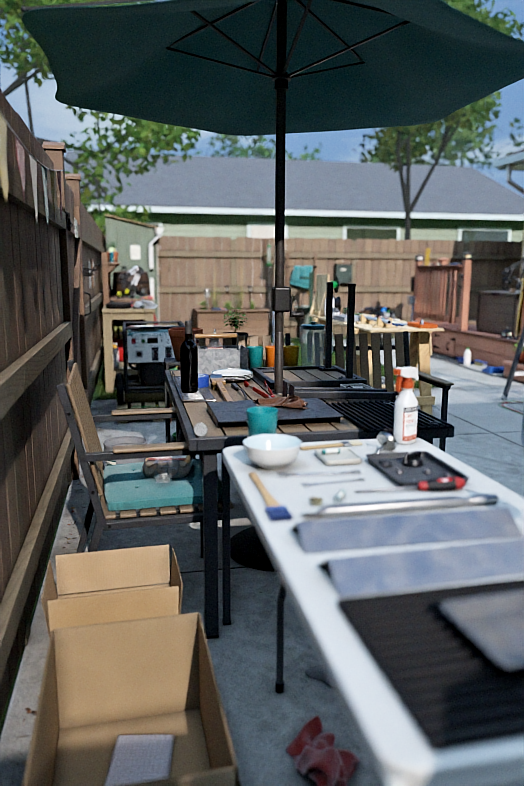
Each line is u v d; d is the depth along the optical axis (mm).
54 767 1579
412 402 1820
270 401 2324
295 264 11146
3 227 1950
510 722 708
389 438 1735
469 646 840
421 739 682
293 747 1648
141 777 1546
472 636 811
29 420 2311
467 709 717
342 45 2721
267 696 1864
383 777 663
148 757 1610
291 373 3120
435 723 686
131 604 1807
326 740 1653
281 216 2575
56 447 3089
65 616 1769
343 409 2326
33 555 2056
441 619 904
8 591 1778
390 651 816
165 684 1768
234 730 1726
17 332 2129
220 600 2404
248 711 1800
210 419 2226
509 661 759
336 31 2636
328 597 977
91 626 1690
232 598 2419
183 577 2583
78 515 3229
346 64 2821
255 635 2175
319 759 1513
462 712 717
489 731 674
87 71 2400
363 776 1571
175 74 2775
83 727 1728
